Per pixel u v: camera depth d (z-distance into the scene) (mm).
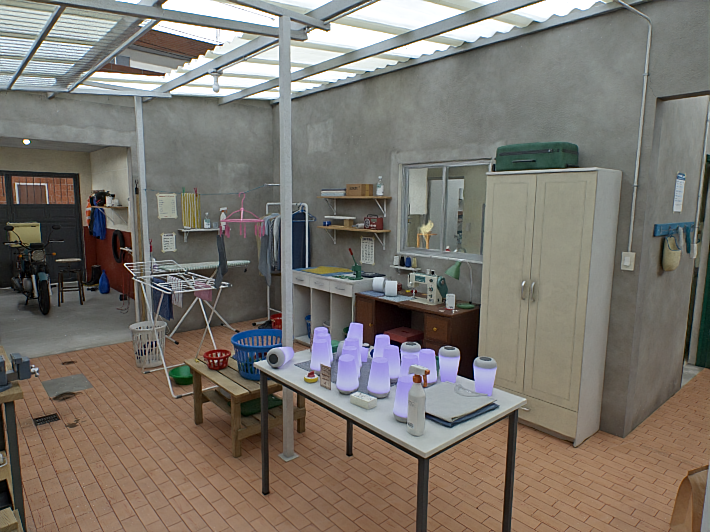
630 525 2396
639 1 2958
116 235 8029
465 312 3754
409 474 2823
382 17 3166
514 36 3599
